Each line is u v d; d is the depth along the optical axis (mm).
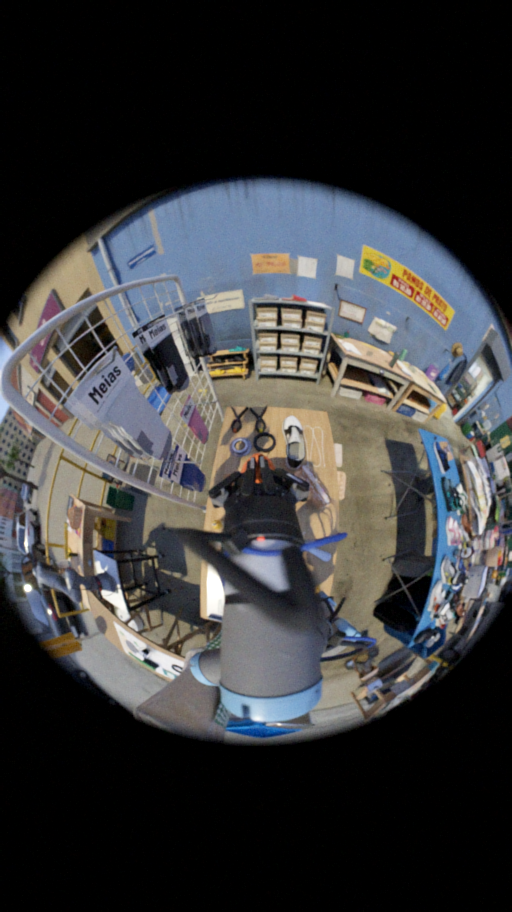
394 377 1172
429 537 873
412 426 1591
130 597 833
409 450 1426
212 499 183
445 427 1559
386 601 685
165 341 224
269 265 617
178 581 1031
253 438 776
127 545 1159
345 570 998
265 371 1874
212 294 1005
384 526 1111
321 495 536
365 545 1071
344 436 1566
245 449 737
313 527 586
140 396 181
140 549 1147
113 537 979
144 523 1286
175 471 378
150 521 1297
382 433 1559
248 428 803
